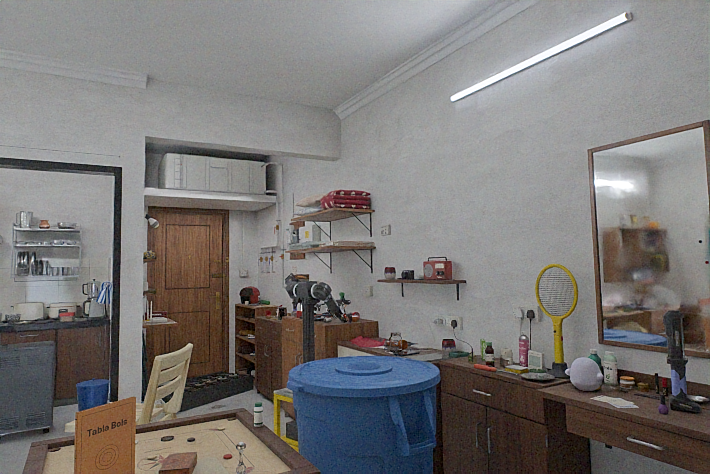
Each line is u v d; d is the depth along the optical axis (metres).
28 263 5.171
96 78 3.430
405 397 1.907
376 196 3.866
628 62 2.087
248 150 4.063
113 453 1.507
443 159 3.152
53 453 1.817
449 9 2.733
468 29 2.896
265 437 1.887
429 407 1.947
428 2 2.657
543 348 2.440
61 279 5.317
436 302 3.184
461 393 2.508
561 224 2.363
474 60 2.919
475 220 2.883
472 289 2.893
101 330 4.974
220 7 2.666
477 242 2.864
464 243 2.962
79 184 5.481
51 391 3.934
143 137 3.570
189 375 5.924
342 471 1.885
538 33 2.508
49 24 2.812
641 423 1.618
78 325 4.856
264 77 3.644
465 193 2.963
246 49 3.178
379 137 3.844
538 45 2.506
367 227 3.979
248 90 3.900
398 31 2.975
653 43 1.996
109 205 5.618
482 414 2.374
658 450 1.574
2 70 3.167
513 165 2.636
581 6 2.292
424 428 1.937
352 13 2.756
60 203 5.374
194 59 3.312
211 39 3.032
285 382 4.235
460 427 2.509
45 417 3.899
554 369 2.226
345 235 4.310
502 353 2.455
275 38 3.035
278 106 4.135
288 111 4.178
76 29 2.876
